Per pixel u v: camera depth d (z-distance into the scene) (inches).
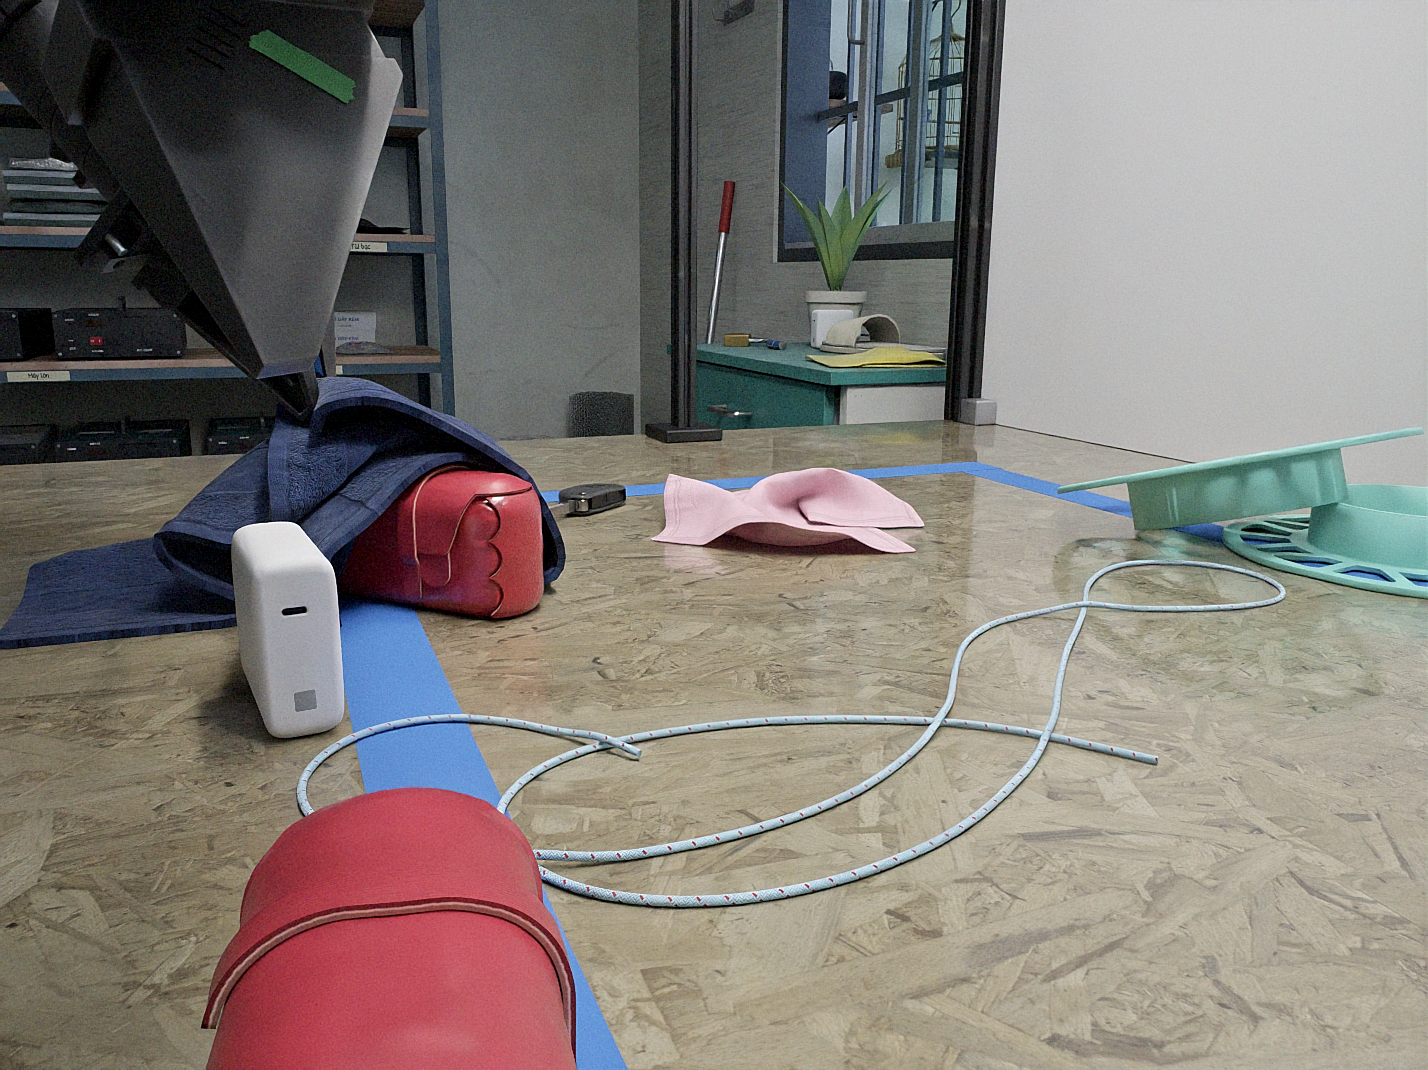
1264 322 35.57
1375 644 19.32
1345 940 10.58
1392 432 23.11
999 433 45.73
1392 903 11.22
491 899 6.46
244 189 8.62
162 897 11.12
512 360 129.24
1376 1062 8.92
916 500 31.61
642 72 126.48
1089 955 10.31
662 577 23.21
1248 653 18.79
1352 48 32.08
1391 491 27.17
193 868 11.67
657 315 128.09
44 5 18.70
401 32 117.02
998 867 11.85
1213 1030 9.29
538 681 17.17
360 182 9.39
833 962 10.17
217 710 15.90
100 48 8.49
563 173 126.90
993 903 11.16
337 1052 5.16
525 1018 5.64
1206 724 15.74
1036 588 22.65
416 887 6.43
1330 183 33.07
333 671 14.89
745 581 22.97
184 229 8.38
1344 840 12.49
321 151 9.27
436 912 6.35
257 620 14.33
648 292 130.37
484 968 5.91
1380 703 16.59
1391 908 11.13
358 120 9.69
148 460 37.12
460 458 20.46
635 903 11.03
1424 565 23.62
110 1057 8.84
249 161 8.76
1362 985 9.90
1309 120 33.53
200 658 18.04
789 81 94.66
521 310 128.41
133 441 100.98
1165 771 14.21
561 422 133.04
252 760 14.28
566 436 133.64
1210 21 36.51
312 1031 5.32
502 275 126.75
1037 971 10.06
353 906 6.22
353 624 19.86
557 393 132.10
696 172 41.06
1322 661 18.42
